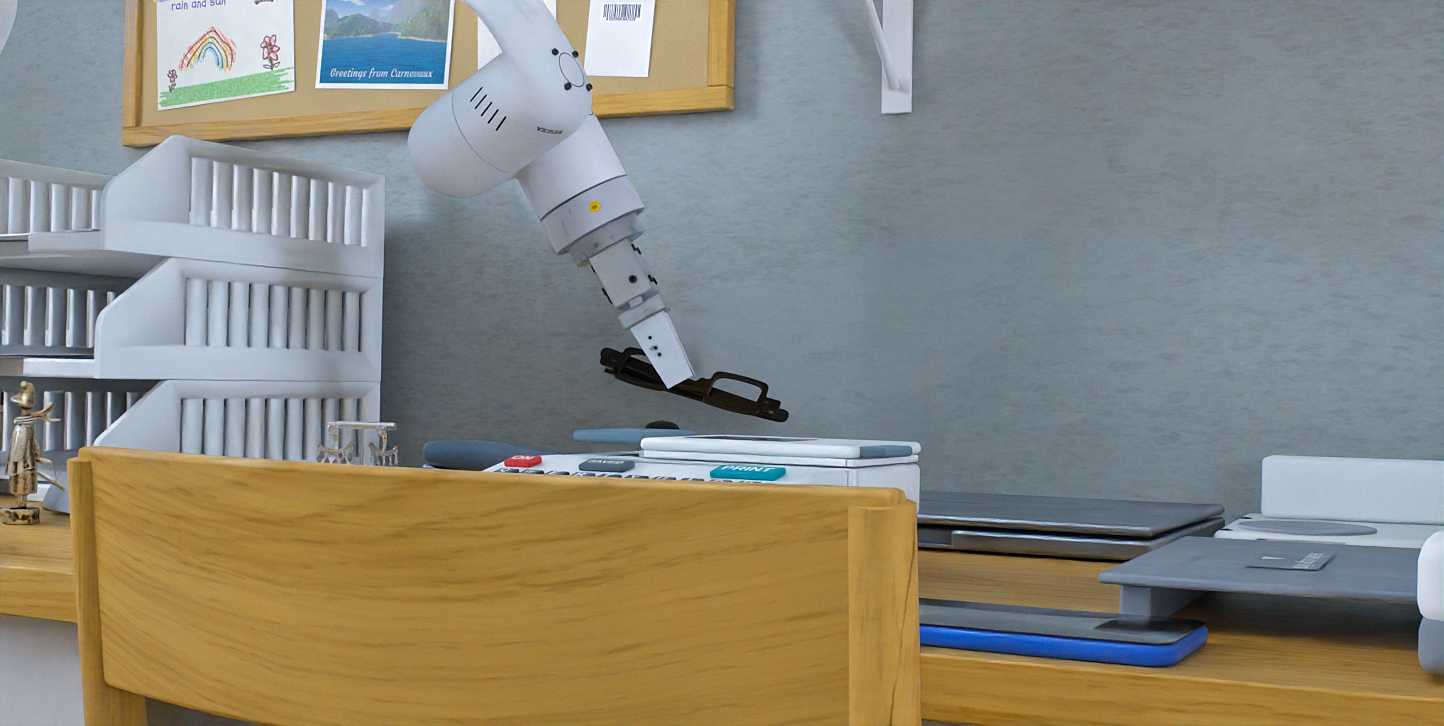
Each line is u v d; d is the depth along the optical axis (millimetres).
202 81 1616
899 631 546
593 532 576
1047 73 1260
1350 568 716
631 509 571
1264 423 1185
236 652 662
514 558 589
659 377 1276
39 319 1460
